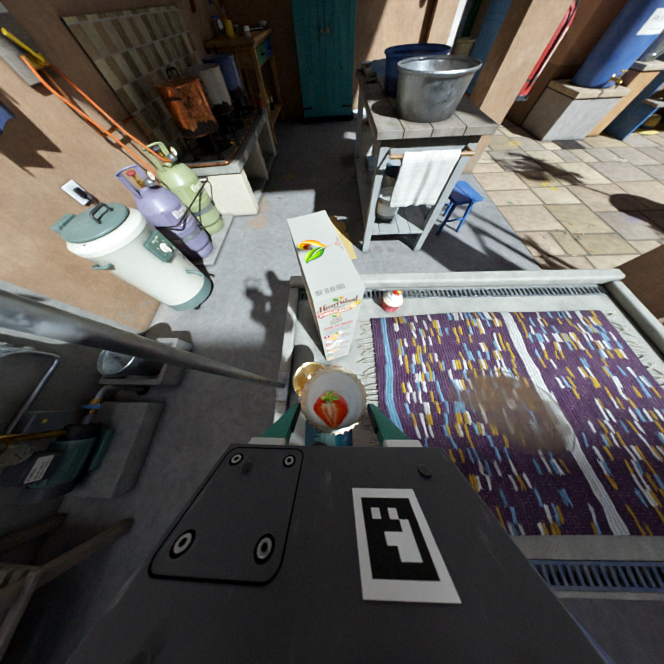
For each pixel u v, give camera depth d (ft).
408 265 4.360
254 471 0.254
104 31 3.109
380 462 0.267
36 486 2.033
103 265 2.549
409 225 4.149
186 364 0.483
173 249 3.072
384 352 1.578
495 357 1.502
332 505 0.208
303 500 0.214
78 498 2.616
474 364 1.486
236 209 5.493
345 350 1.443
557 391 1.355
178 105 3.656
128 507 2.543
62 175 2.661
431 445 1.250
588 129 6.683
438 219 5.102
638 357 1.455
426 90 2.199
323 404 0.395
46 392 2.493
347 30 6.657
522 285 1.845
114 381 2.989
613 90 5.782
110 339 0.312
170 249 2.930
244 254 4.854
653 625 1.831
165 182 3.907
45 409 2.480
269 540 0.175
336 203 5.715
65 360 2.687
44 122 2.481
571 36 5.939
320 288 0.657
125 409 2.864
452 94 2.219
